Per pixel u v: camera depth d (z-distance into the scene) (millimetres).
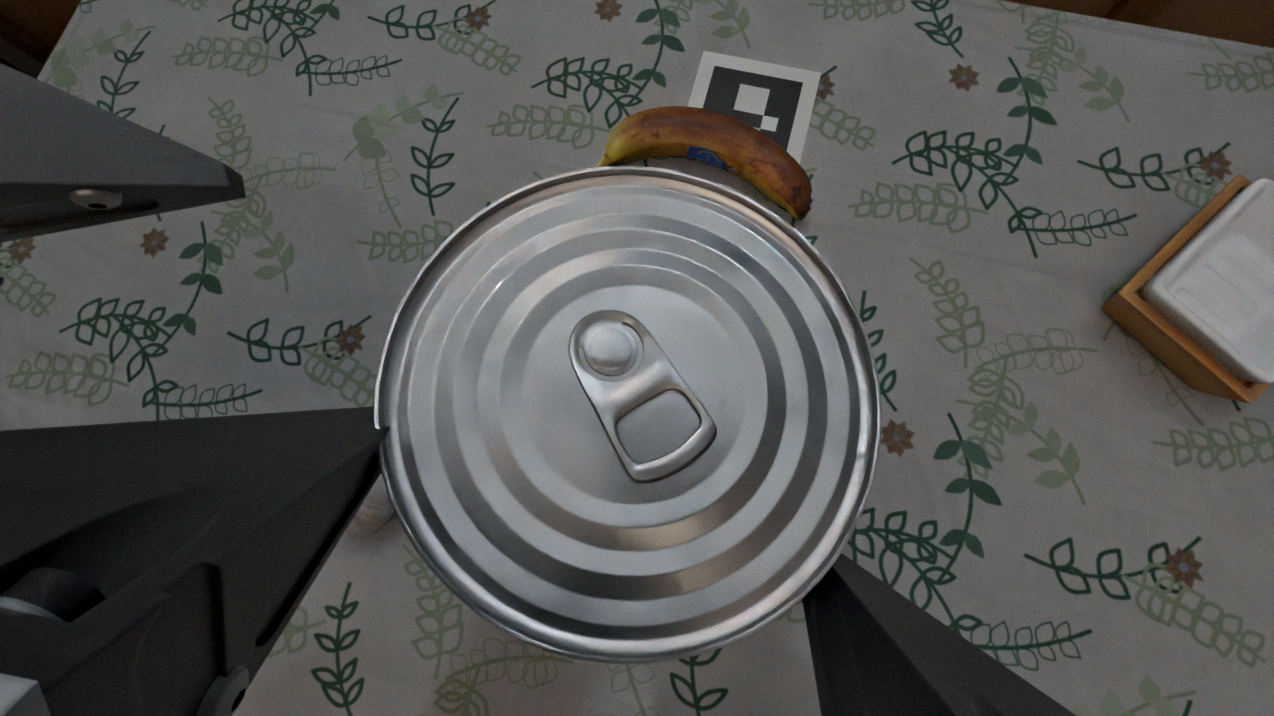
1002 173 395
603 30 439
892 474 355
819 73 421
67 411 394
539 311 93
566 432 88
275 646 352
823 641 93
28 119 77
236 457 62
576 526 84
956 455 355
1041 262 380
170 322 405
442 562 81
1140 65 408
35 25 1188
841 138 408
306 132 433
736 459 89
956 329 373
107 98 450
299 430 74
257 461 63
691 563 84
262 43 454
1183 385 357
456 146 424
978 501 349
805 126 412
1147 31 414
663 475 87
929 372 368
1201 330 317
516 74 435
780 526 87
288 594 68
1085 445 353
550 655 343
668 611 82
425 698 341
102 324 407
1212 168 388
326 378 389
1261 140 391
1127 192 388
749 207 100
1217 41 409
